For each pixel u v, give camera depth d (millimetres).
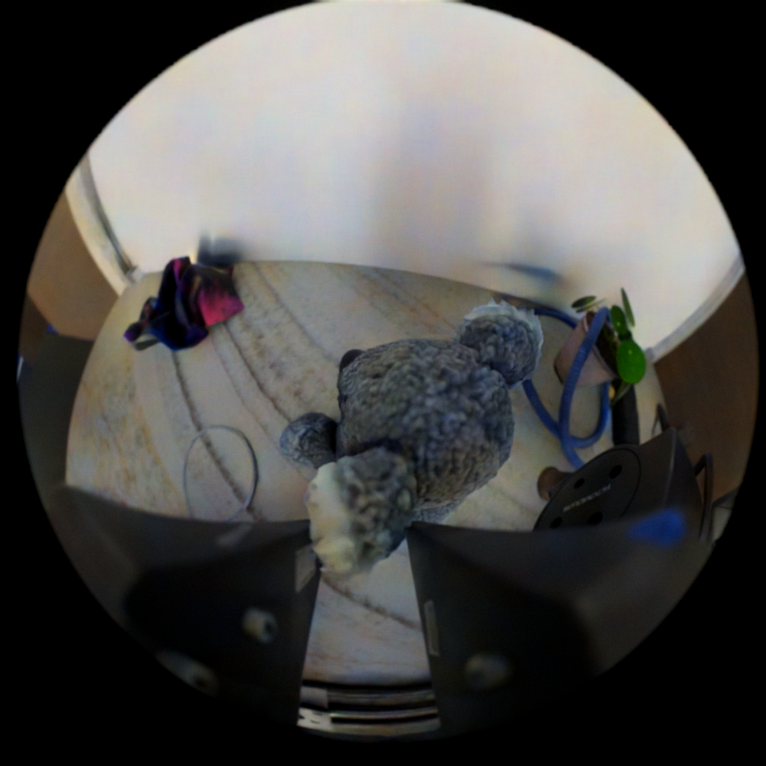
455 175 215
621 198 145
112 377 201
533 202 222
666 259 174
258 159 183
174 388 228
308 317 306
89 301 444
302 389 260
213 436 215
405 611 156
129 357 226
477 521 215
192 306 248
